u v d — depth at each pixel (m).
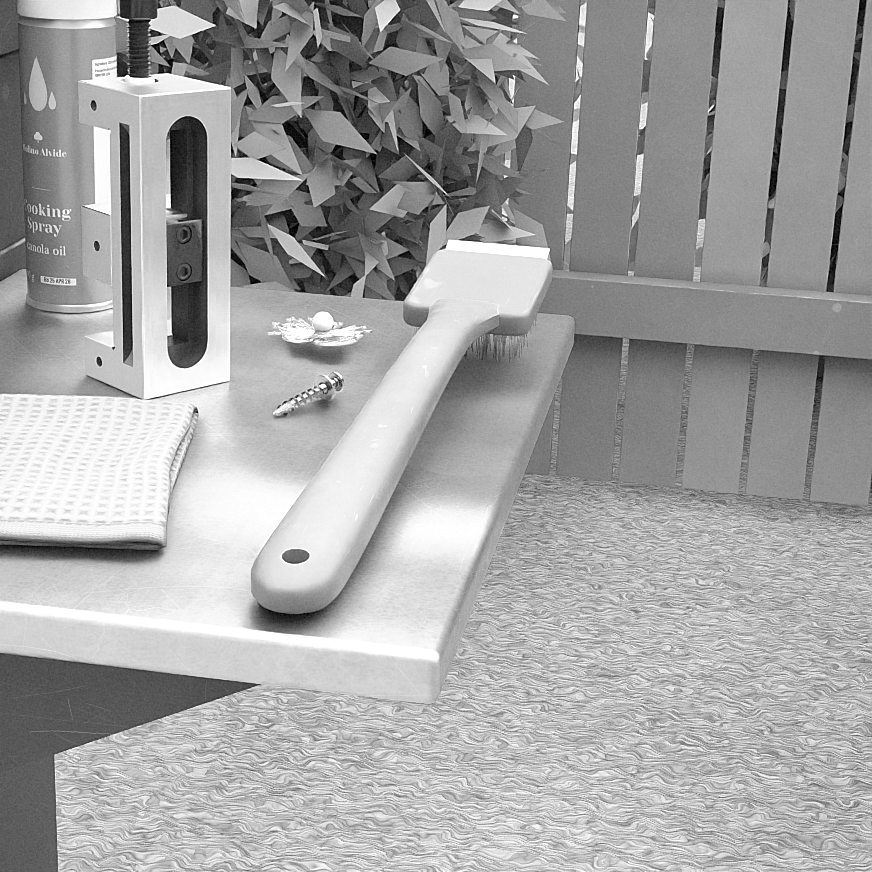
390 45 2.586
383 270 2.477
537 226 2.636
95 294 0.976
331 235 2.465
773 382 3.031
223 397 0.850
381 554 0.682
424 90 2.500
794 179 2.918
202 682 0.645
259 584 0.624
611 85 2.921
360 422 0.742
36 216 0.962
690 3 2.860
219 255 0.848
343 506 0.668
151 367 0.838
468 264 0.961
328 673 0.613
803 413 3.039
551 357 0.933
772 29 2.851
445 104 2.524
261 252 2.400
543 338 0.965
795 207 2.932
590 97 2.933
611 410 3.095
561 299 2.999
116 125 0.812
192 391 0.856
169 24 2.108
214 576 0.656
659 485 3.124
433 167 2.605
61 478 0.719
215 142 0.829
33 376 0.868
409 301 0.913
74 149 0.946
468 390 0.875
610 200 2.981
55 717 0.661
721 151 2.924
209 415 0.825
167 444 0.758
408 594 0.648
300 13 2.284
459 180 2.780
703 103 2.905
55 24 0.925
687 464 3.102
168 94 0.804
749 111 2.897
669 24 2.875
